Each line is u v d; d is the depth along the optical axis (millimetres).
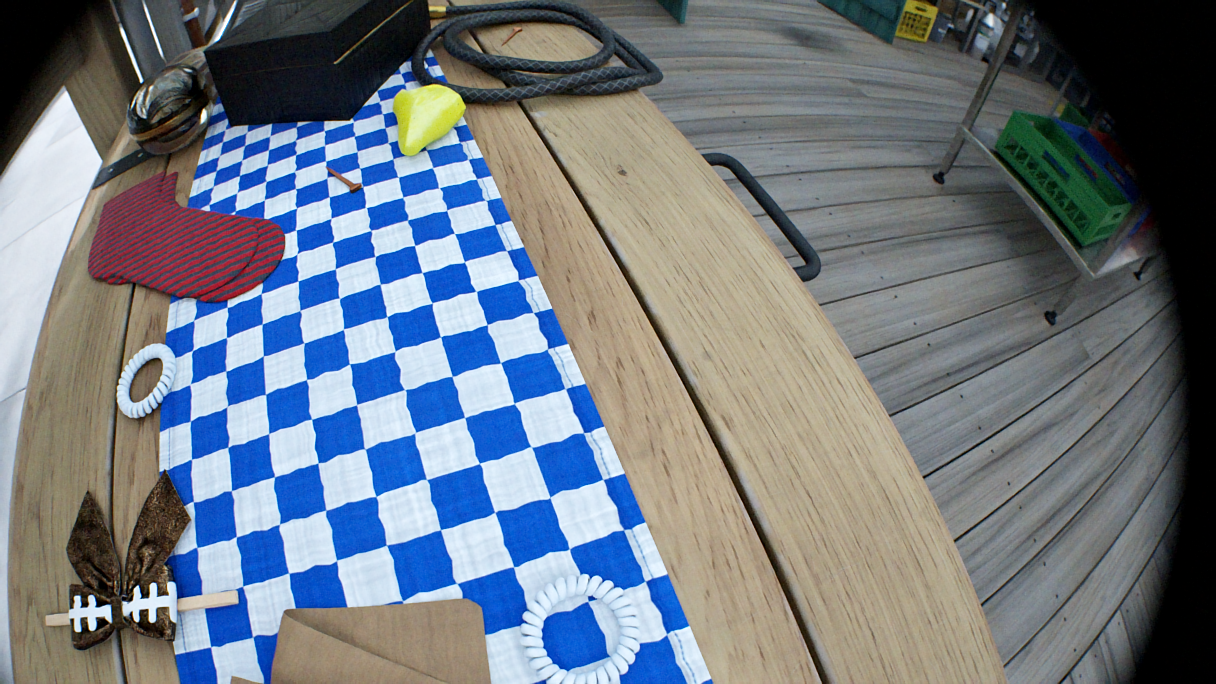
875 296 1146
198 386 299
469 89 432
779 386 308
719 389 306
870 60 1901
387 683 223
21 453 272
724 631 244
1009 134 1096
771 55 1766
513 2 540
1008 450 962
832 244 1221
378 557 256
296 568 251
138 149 449
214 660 225
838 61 1829
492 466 280
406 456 281
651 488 278
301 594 245
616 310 330
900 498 275
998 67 980
